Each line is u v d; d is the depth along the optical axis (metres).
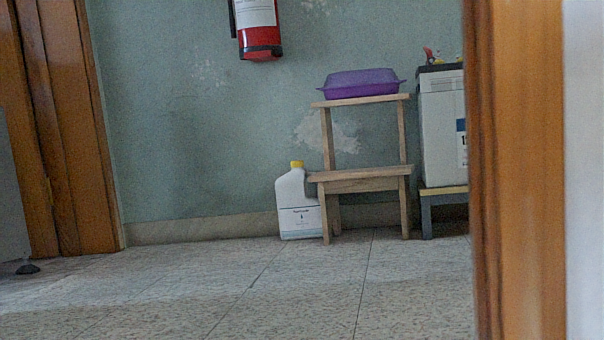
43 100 2.757
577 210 0.726
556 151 0.701
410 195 2.792
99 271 2.498
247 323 1.645
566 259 0.728
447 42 2.746
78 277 2.421
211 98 2.855
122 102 2.881
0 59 2.695
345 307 1.705
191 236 2.988
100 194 2.834
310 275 2.107
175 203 2.969
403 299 1.730
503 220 0.721
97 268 2.562
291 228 2.769
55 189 2.840
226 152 2.903
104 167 2.814
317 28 2.764
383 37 2.756
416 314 1.589
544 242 0.723
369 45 2.767
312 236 2.776
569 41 0.688
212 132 2.887
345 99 2.599
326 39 2.771
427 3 2.716
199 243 2.932
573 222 0.730
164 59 2.829
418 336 1.429
